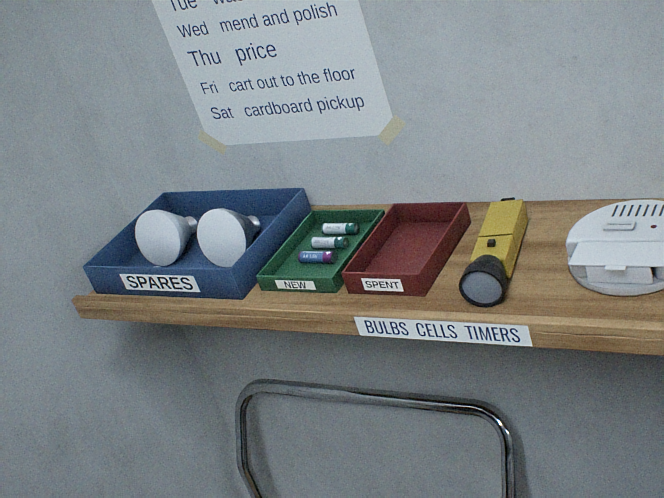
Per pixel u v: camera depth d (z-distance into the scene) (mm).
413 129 1176
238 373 1630
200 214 1392
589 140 1077
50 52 1385
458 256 1098
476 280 987
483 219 1152
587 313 940
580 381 1289
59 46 1373
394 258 1131
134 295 1257
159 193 1457
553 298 977
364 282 1078
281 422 1654
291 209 1248
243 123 1296
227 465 1739
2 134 1315
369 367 1468
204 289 1184
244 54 1227
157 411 1580
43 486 1381
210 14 1215
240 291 1157
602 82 1030
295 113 1245
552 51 1036
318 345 1493
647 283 929
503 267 1004
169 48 1281
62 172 1404
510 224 1056
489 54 1071
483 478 1495
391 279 1056
